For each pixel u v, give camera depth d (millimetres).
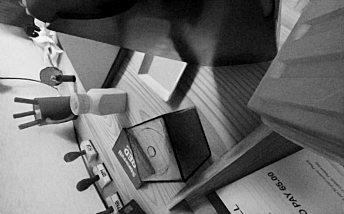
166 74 251
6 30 672
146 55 257
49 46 502
